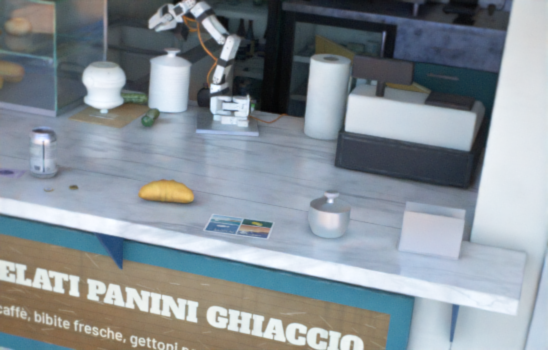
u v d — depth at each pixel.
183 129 2.815
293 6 5.177
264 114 3.018
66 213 2.202
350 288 2.319
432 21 5.003
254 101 2.847
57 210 2.207
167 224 2.170
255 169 2.548
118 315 2.551
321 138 2.826
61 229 2.502
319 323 2.380
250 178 2.483
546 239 2.162
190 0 2.756
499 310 1.980
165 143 2.687
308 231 2.195
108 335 2.586
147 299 2.504
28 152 2.534
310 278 2.344
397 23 5.049
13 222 2.538
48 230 2.514
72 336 2.623
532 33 2.004
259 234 2.157
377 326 2.336
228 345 2.484
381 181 2.538
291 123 2.952
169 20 2.816
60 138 2.657
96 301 2.555
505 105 2.076
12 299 2.635
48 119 2.804
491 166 2.135
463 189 2.530
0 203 2.246
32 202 2.227
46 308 2.613
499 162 2.127
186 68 2.922
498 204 2.164
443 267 2.072
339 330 2.371
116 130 2.759
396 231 2.235
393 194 2.456
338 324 2.366
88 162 2.500
